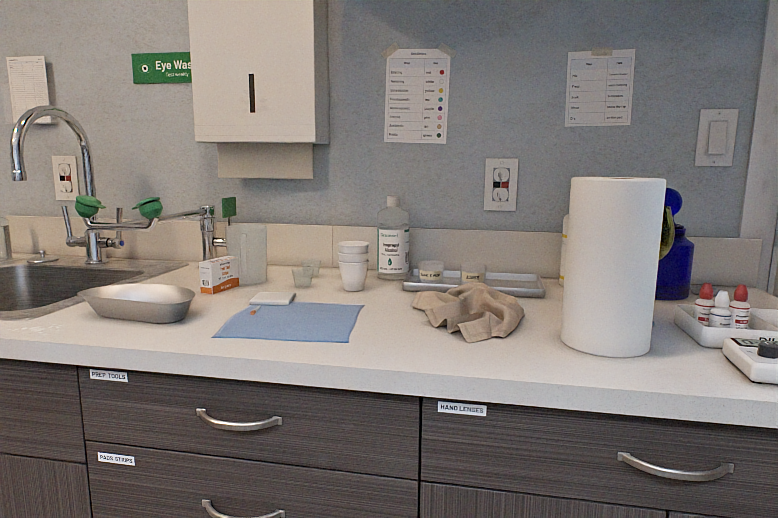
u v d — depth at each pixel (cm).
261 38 110.1
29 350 74.1
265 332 77.6
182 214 111.2
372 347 71.9
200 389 72.7
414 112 116.9
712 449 61.0
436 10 112.4
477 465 66.9
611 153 110.7
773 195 105.4
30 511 82.5
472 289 88.0
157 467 76.4
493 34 111.1
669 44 105.2
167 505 77.3
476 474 67.1
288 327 80.1
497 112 113.7
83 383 76.3
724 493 61.6
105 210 136.1
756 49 102.5
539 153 113.5
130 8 125.4
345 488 71.1
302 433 70.9
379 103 118.1
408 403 67.2
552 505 65.9
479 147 115.6
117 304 82.2
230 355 68.6
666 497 63.0
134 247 133.8
